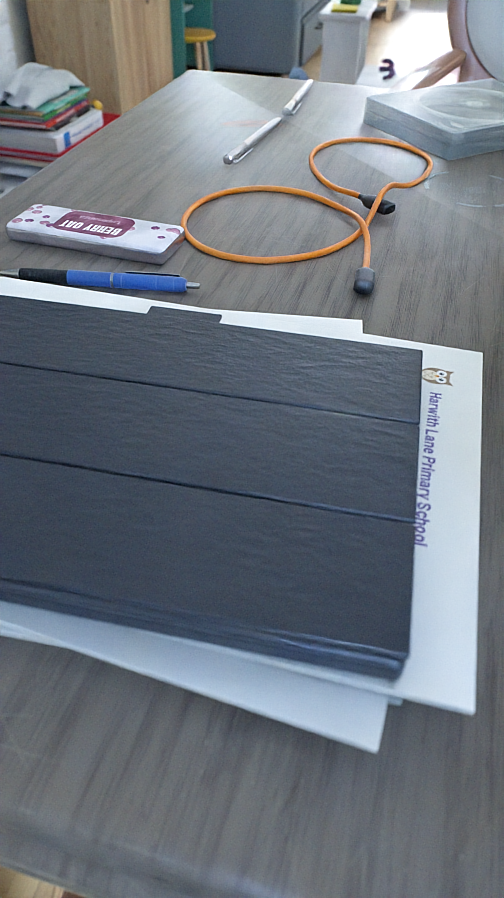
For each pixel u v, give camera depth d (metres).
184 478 0.262
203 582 0.225
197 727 0.228
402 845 0.201
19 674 0.241
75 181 0.589
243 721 0.229
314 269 0.474
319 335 0.369
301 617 0.216
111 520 0.245
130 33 2.704
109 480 0.260
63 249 0.490
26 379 0.308
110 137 0.678
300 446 0.277
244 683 0.222
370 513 0.251
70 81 2.144
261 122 0.723
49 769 0.216
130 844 0.201
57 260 0.477
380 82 2.773
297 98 0.769
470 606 0.239
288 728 0.228
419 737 0.226
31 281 0.408
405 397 0.303
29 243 0.497
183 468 0.266
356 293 0.450
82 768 0.217
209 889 0.196
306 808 0.209
